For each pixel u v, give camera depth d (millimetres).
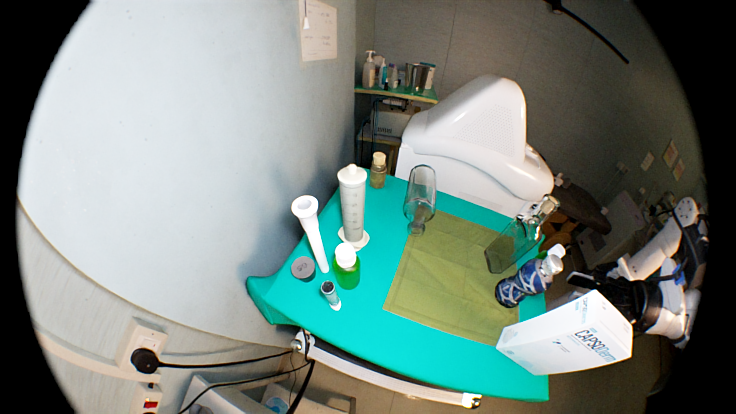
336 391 832
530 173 323
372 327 213
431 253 285
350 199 202
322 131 528
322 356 401
